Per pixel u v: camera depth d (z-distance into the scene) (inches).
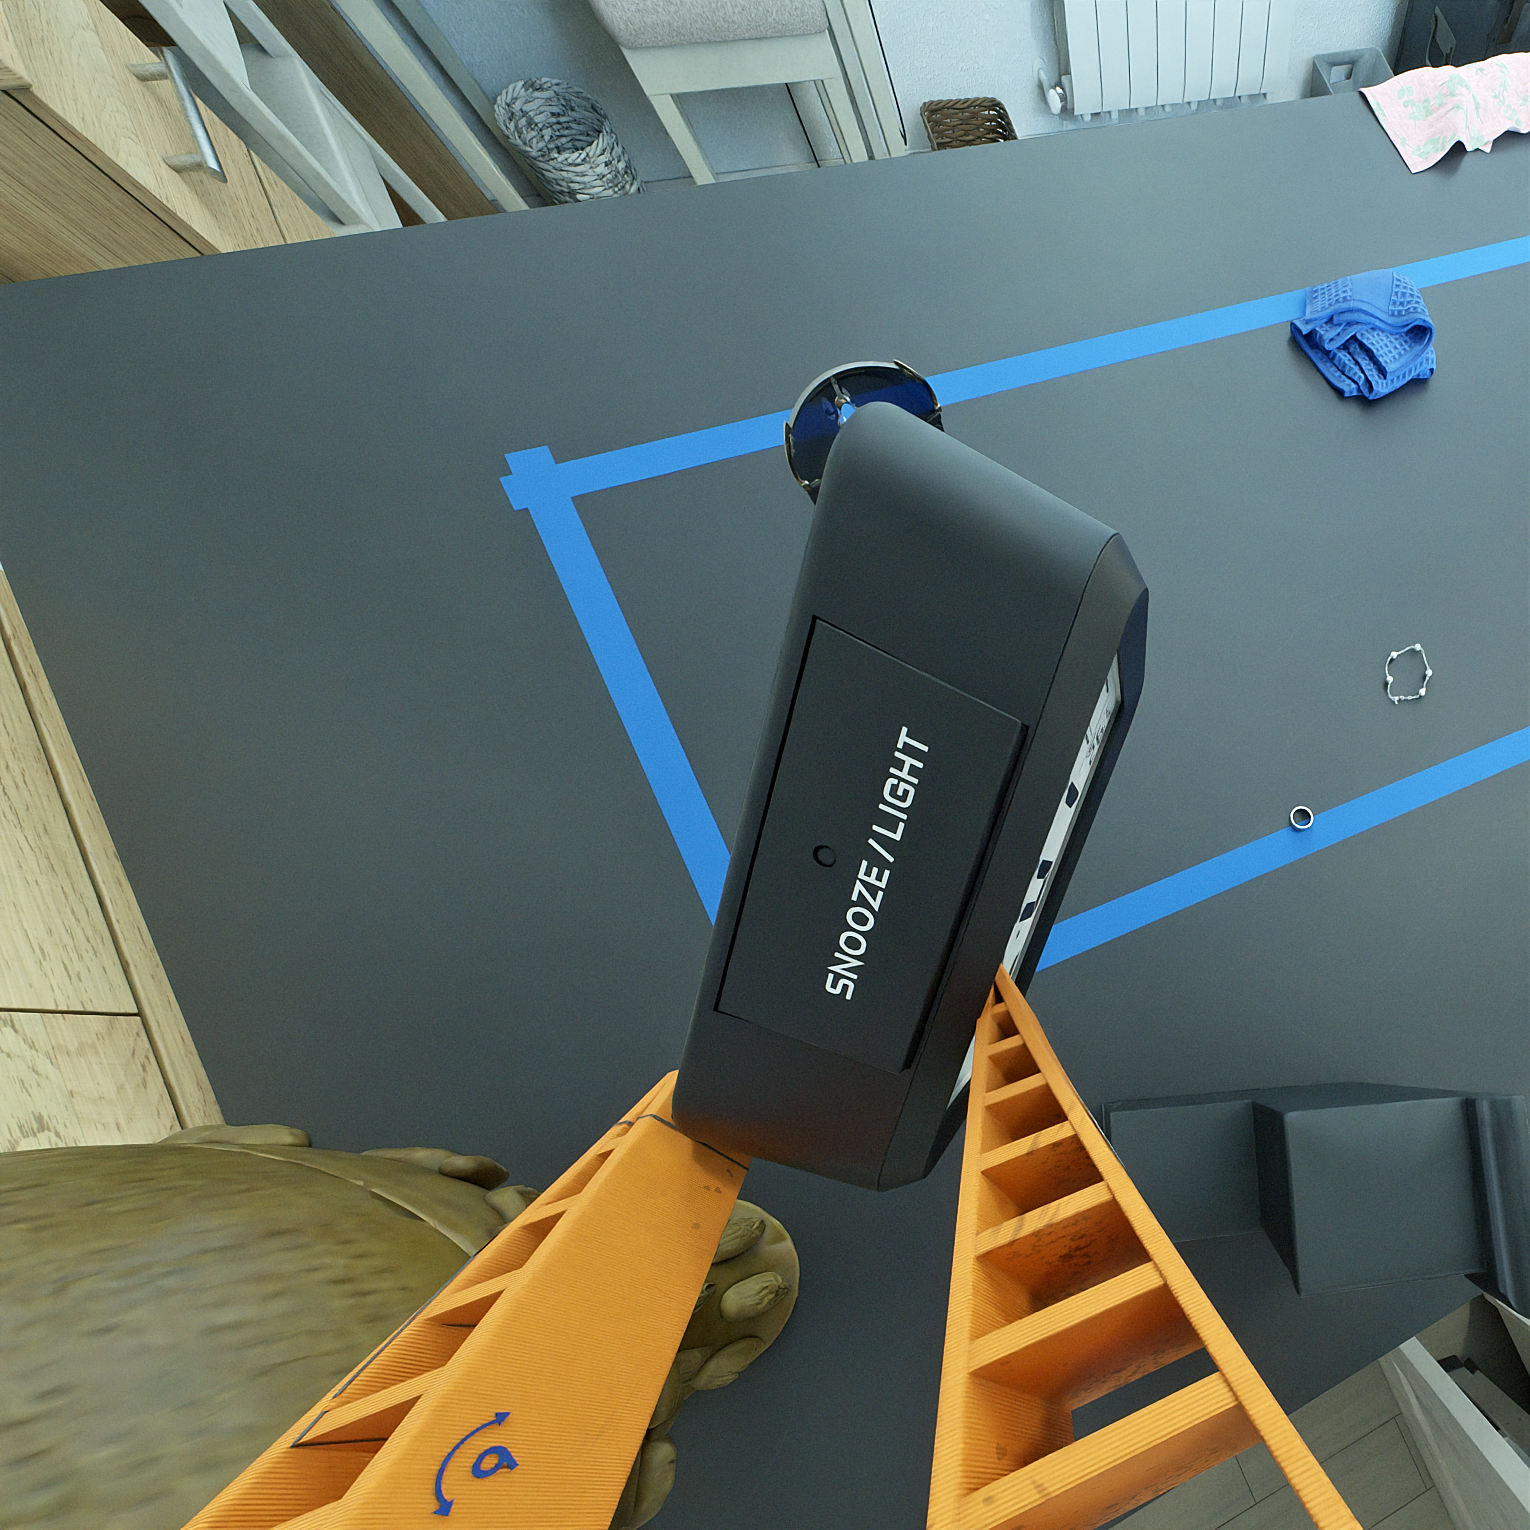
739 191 18.75
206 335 15.90
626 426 17.31
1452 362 22.33
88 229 21.21
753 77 38.56
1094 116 54.51
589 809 15.93
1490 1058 19.10
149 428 15.42
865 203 19.38
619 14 34.70
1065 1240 2.41
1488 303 22.96
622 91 43.81
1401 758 19.93
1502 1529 28.75
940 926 3.10
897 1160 3.70
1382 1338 17.47
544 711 16.05
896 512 2.60
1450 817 19.95
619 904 15.76
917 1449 15.29
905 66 47.86
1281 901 18.65
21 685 16.42
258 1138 7.44
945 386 19.02
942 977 3.32
